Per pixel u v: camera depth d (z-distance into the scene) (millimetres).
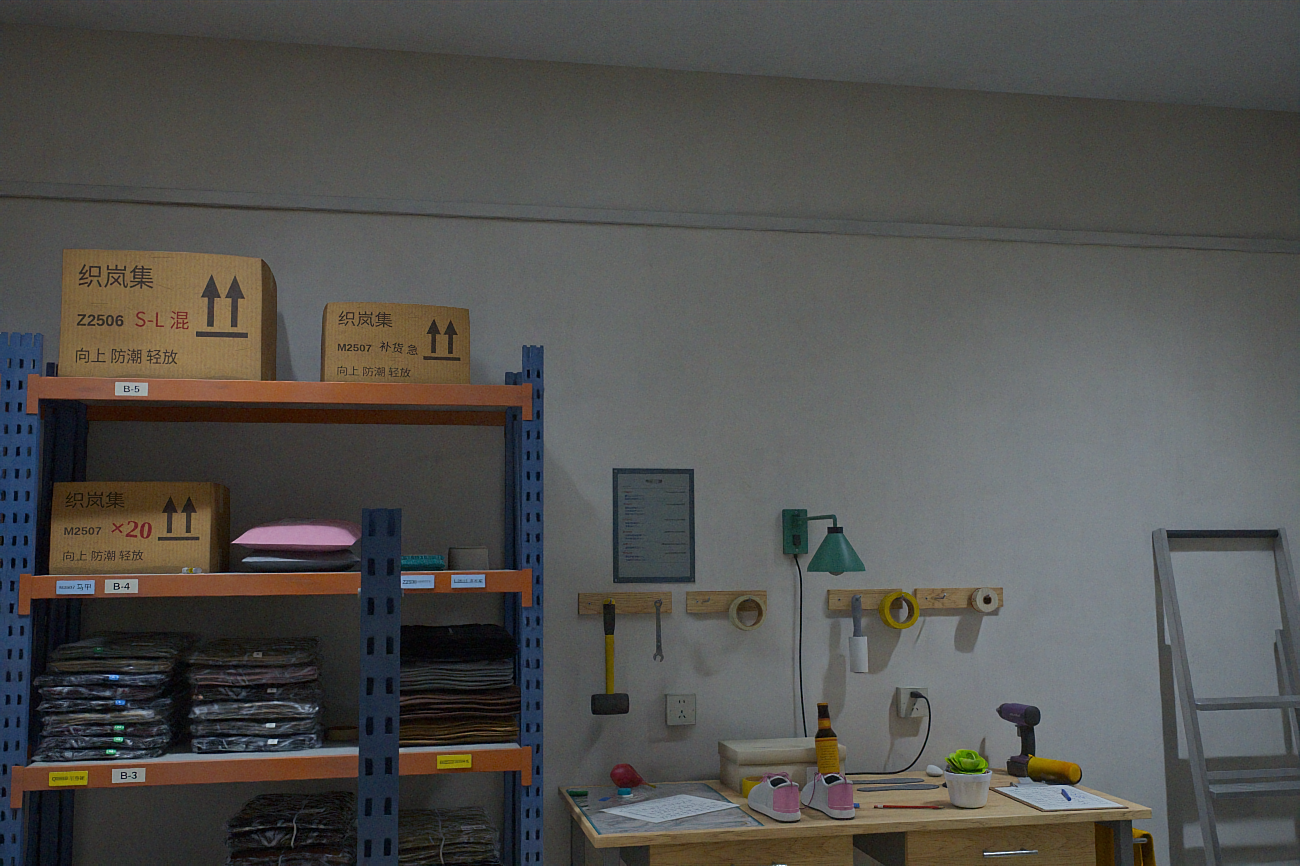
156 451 3448
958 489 3895
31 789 2834
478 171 3696
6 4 3363
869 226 3897
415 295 3626
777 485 3783
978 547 3890
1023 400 3966
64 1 3347
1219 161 4187
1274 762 4016
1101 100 4122
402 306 3229
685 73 3851
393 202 3617
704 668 3687
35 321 3419
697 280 3795
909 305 3922
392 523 1682
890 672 3796
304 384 3034
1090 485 3984
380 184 3637
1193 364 4096
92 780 2860
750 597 3640
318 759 2959
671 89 3837
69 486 3037
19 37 3481
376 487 3553
